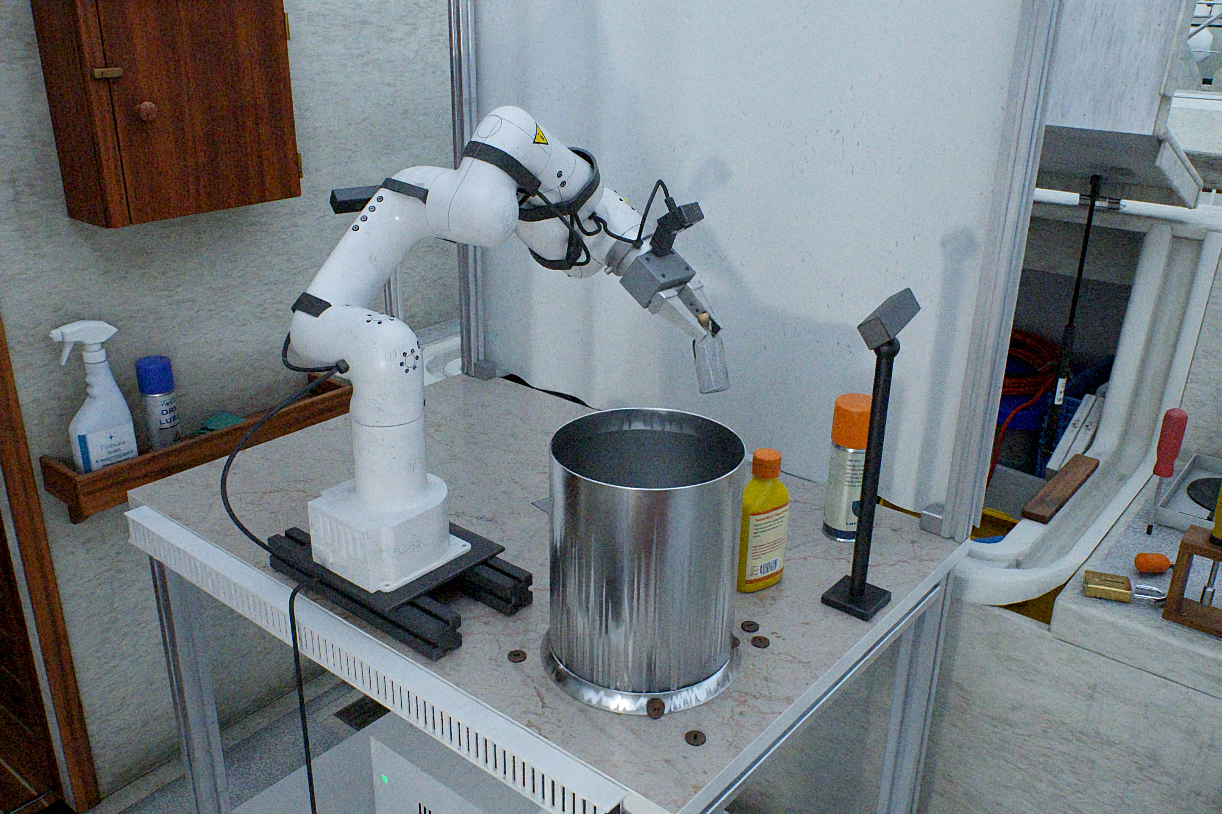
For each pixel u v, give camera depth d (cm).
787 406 152.9
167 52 167.4
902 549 135.8
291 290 213.3
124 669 205.1
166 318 193.6
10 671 244.8
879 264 138.9
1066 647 143.7
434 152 233.5
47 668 191.5
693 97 148.6
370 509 117.2
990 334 127.0
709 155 150.4
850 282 141.3
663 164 155.2
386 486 116.5
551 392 261.2
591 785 96.0
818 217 141.4
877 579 129.0
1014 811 156.2
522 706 105.6
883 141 133.4
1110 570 149.3
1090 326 240.6
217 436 192.5
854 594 123.0
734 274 153.9
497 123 118.9
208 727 161.0
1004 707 152.3
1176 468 181.2
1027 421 215.5
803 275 145.4
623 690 105.0
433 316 245.6
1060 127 155.7
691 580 101.2
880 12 128.6
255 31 178.2
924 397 139.4
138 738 211.5
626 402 174.7
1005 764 154.9
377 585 115.8
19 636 195.2
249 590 124.7
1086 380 222.6
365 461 115.9
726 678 109.0
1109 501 178.5
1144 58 146.9
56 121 168.5
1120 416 189.9
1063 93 153.7
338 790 178.8
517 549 133.9
